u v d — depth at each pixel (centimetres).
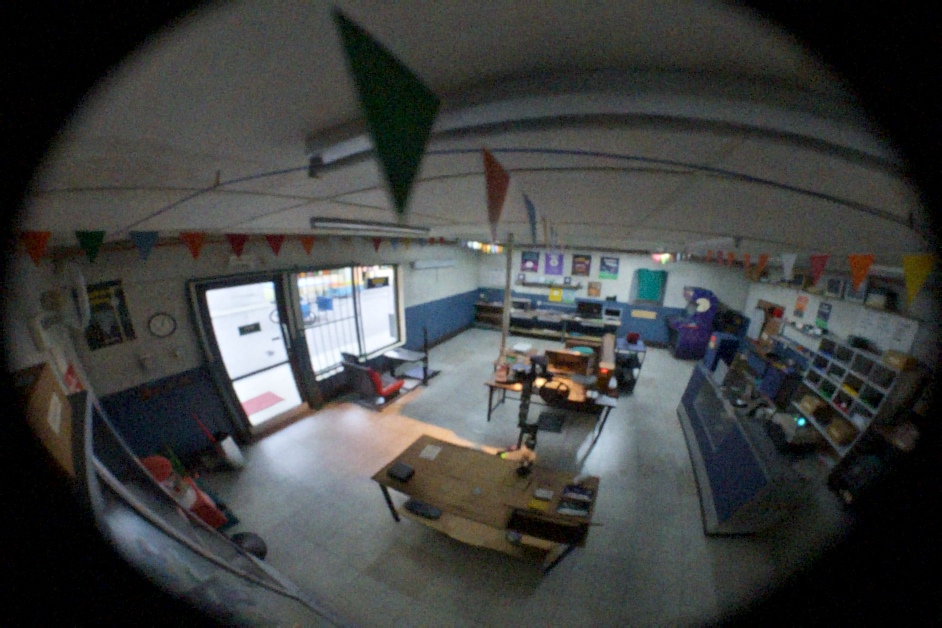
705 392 243.4
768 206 53.7
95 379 91.5
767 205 53.1
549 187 79.4
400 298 445.3
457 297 610.4
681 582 70.5
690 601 51.8
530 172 62.8
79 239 35.9
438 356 506.2
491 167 29.8
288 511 140.5
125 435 104.2
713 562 77.8
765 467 94.3
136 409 119.3
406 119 13.3
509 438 269.4
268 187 66.1
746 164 33.0
